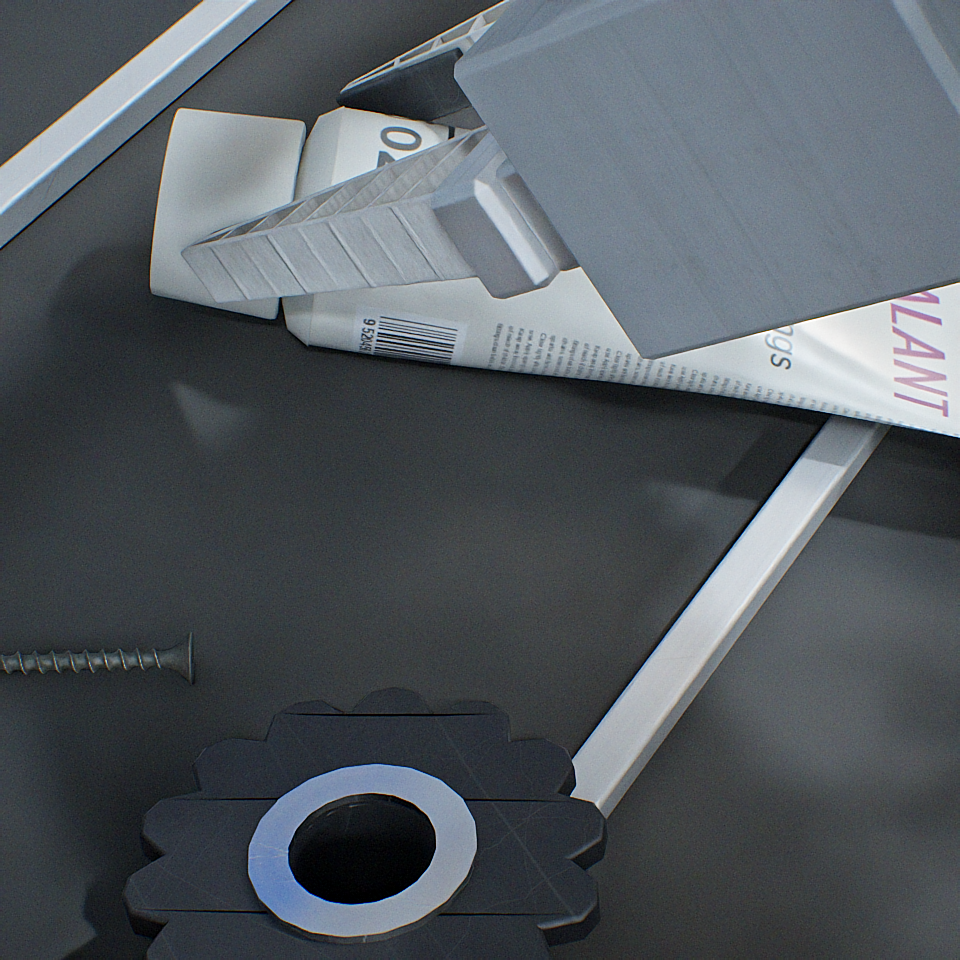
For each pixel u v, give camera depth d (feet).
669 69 1.095
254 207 1.469
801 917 1.322
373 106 1.551
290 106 1.706
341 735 1.286
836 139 1.072
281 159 1.477
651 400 1.560
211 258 1.451
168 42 1.684
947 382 1.493
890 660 1.443
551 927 1.183
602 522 1.489
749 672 1.426
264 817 1.242
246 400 1.523
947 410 1.480
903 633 1.458
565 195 1.175
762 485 1.522
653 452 1.531
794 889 1.333
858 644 1.449
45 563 1.424
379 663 1.403
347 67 1.739
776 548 1.445
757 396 1.481
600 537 1.481
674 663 1.382
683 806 1.361
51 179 1.595
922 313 1.529
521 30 1.145
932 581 1.486
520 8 1.179
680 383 1.486
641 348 1.213
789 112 1.076
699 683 1.396
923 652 1.450
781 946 1.309
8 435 1.484
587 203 1.171
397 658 1.406
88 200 1.624
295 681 1.388
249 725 1.365
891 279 1.105
